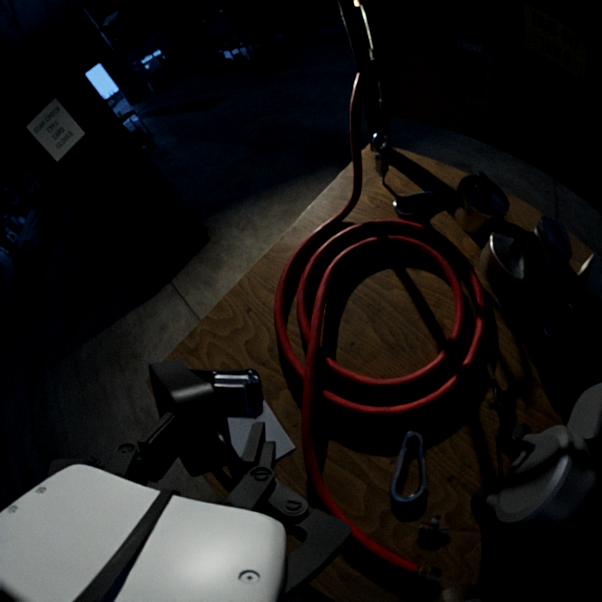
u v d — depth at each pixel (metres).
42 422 1.589
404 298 0.309
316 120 2.344
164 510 0.052
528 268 0.179
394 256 0.348
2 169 1.091
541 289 0.196
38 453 1.383
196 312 1.571
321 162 1.900
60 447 1.348
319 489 0.206
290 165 2.035
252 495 0.070
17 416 1.817
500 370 0.190
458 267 0.290
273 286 0.410
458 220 0.317
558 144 0.124
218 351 0.384
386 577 0.092
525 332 0.190
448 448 0.178
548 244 0.179
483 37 0.122
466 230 0.306
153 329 1.642
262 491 0.072
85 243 1.870
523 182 0.989
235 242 1.774
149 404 1.321
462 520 0.103
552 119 0.110
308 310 0.363
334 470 0.225
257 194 1.981
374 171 0.459
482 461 0.141
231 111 3.536
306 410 0.260
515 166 1.072
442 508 0.131
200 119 3.953
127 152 1.175
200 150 3.018
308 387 0.274
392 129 1.811
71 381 1.714
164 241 1.622
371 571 0.109
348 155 1.825
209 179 2.446
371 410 0.240
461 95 0.210
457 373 0.214
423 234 0.337
